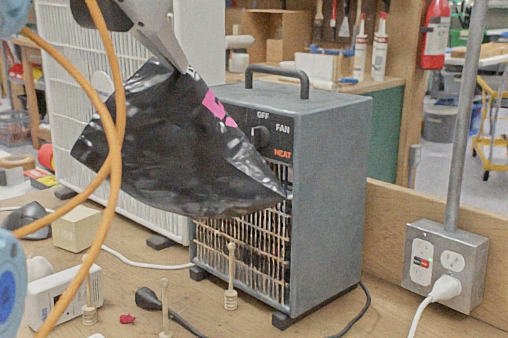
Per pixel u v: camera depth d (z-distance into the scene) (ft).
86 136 2.168
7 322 1.091
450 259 2.801
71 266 3.474
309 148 2.588
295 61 9.539
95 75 3.924
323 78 9.154
